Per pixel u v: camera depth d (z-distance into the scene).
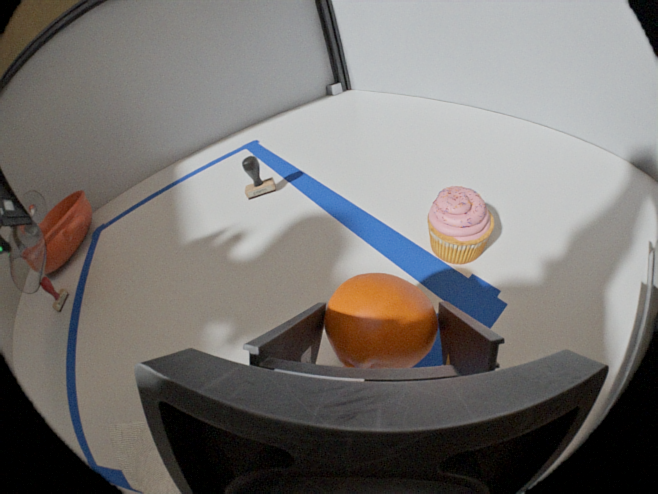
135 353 0.175
